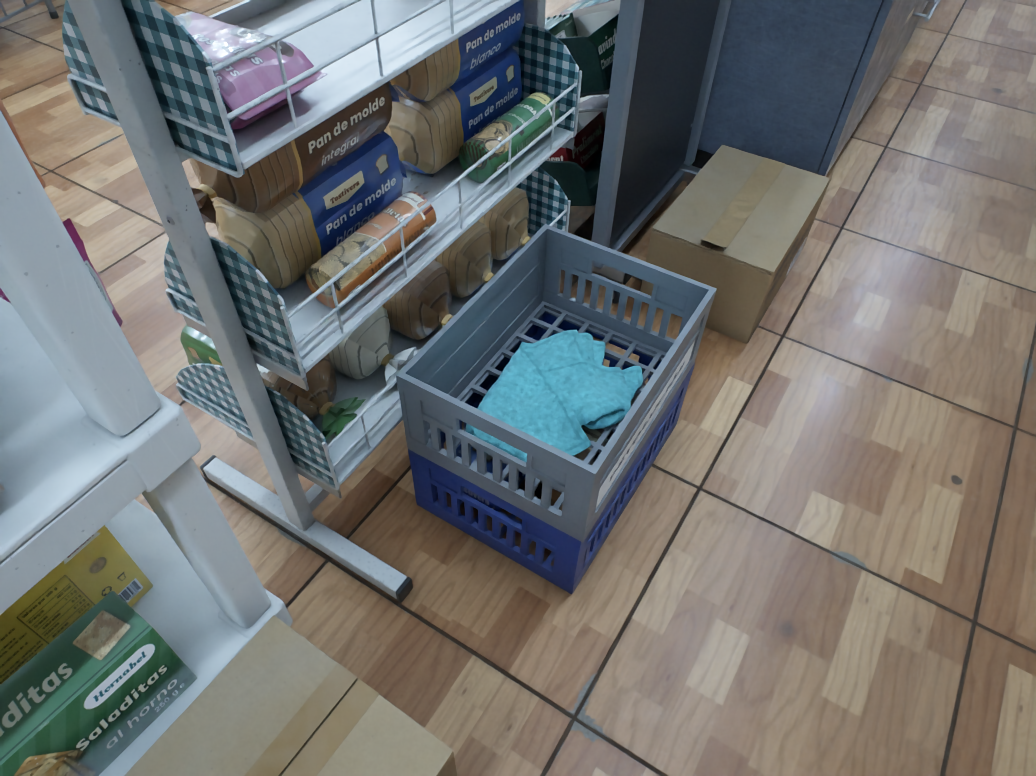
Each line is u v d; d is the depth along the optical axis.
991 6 2.681
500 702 1.005
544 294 1.280
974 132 2.067
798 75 1.584
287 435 0.985
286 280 0.886
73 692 0.542
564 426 1.082
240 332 0.826
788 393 1.394
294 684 0.627
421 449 1.058
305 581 1.119
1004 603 1.116
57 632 0.636
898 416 1.361
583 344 1.181
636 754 0.964
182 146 0.656
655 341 1.210
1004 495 1.248
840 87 1.554
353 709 0.614
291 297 0.904
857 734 0.986
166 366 1.412
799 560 1.158
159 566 0.736
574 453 1.066
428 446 1.041
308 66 0.677
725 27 1.602
